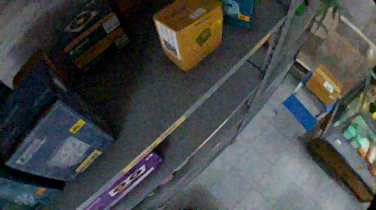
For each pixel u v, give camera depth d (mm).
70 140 237
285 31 524
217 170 1696
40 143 194
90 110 312
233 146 1774
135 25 466
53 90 193
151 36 439
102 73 411
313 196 1396
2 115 191
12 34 355
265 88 1102
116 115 361
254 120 1854
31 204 246
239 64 394
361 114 805
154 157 558
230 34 413
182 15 299
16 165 175
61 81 247
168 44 344
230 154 1744
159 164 648
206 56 394
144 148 327
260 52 802
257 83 738
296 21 870
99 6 381
